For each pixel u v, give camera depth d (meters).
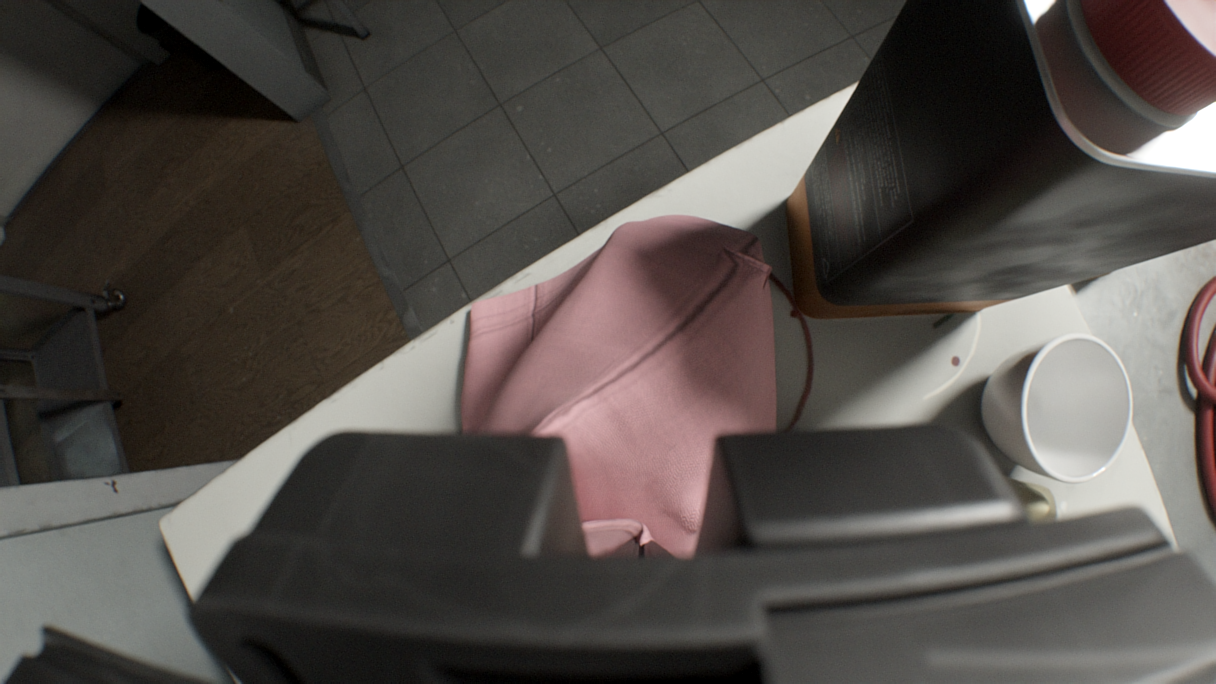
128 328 1.350
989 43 0.081
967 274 0.156
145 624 0.274
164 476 0.355
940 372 0.250
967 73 0.091
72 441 1.185
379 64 1.364
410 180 1.321
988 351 0.249
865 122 0.148
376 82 1.358
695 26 1.314
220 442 1.292
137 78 1.452
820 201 0.202
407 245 1.304
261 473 0.267
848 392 0.252
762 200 0.264
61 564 0.235
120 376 1.337
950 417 0.248
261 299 1.320
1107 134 0.067
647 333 0.137
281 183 1.350
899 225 0.134
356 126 1.349
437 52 1.354
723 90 1.292
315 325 1.302
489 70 1.337
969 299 0.209
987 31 0.081
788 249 0.260
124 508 0.301
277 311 1.313
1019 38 0.072
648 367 0.130
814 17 1.298
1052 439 0.225
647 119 1.296
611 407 0.126
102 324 1.361
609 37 1.325
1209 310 0.315
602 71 1.316
